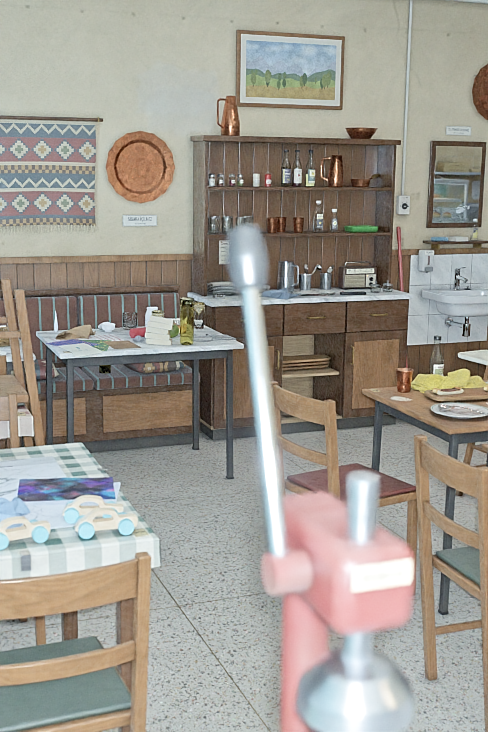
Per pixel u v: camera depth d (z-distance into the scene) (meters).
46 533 2.565
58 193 6.043
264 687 3.355
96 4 5.933
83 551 2.543
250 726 3.123
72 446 3.422
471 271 7.193
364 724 0.790
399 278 7.006
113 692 2.421
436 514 3.151
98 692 2.420
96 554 2.557
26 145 5.926
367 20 6.559
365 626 0.787
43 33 5.858
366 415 6.569
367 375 6.510
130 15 6.015
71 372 5.110
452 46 6.813
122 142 6.114
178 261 6.411
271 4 6.310
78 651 2.620
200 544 4.591
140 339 5.386
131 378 5.920
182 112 6.238
